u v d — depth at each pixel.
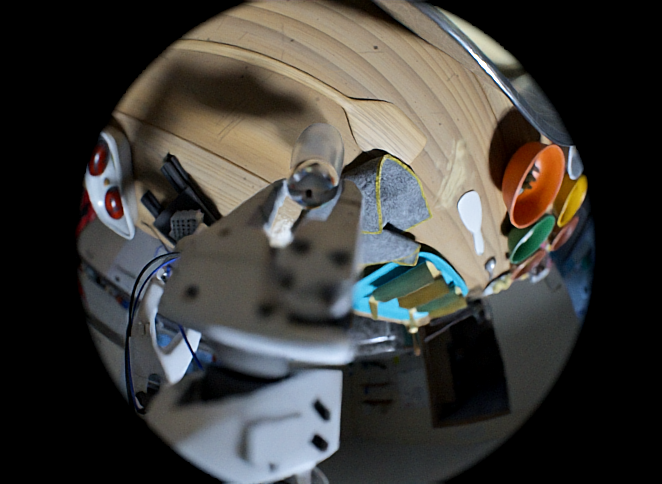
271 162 0.167
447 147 0.150
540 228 0.192
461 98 0.102
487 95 0.087
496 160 0.147
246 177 0.178
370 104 0.120
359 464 0.818
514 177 0.119
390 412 1.611
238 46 0.063
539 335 0.665
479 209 0.208
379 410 1.747
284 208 0.217
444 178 0.181
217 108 0.110
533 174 0.131
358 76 0.102
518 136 0.109
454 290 0.376
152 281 0.090
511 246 0.216
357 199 0.081
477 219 0.223
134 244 0.980
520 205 0.167
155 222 0.178
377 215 0.183
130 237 0.171
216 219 0.194
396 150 0.156
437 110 0.119
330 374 0.051
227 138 0.138
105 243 0.660
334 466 0.801
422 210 0.215
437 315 0.468
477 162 0.156
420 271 0.286
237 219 0.066
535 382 0.445
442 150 0.153
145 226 0.212
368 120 0.132
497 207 0.208
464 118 0.118
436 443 0.856
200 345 1.436
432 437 0.957
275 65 0.083
